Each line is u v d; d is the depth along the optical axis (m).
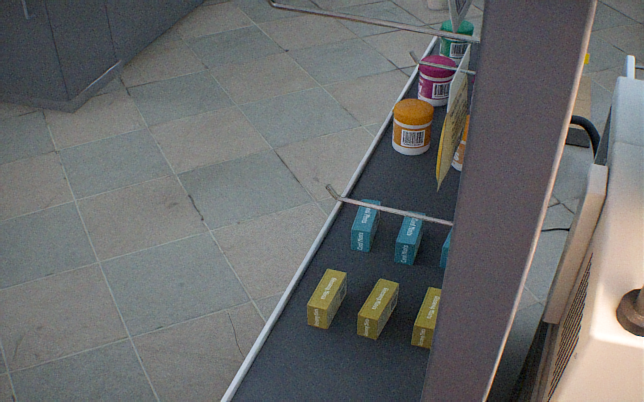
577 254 0.830
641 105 0.885
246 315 1.953
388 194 0.989
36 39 2.504
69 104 2.718
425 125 1.021
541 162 0.310
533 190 0.322
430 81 1.125
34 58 2.577
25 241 2.183
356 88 2.851
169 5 3.201
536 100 0.289
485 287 0.377
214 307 1.976
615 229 0.703
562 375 0.707
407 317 0.820
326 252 0.903
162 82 2.913
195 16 3.403
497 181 0.325
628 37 3.248
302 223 2.239
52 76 2.616
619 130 0.839
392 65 2.994
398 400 0.732
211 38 3.211
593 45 3.167
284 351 0.784
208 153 2.525
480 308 0.390
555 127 0.295
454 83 0.698
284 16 3.377
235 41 3.182
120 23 2.879
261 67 2.992
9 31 2.516
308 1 3.512
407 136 1.031
